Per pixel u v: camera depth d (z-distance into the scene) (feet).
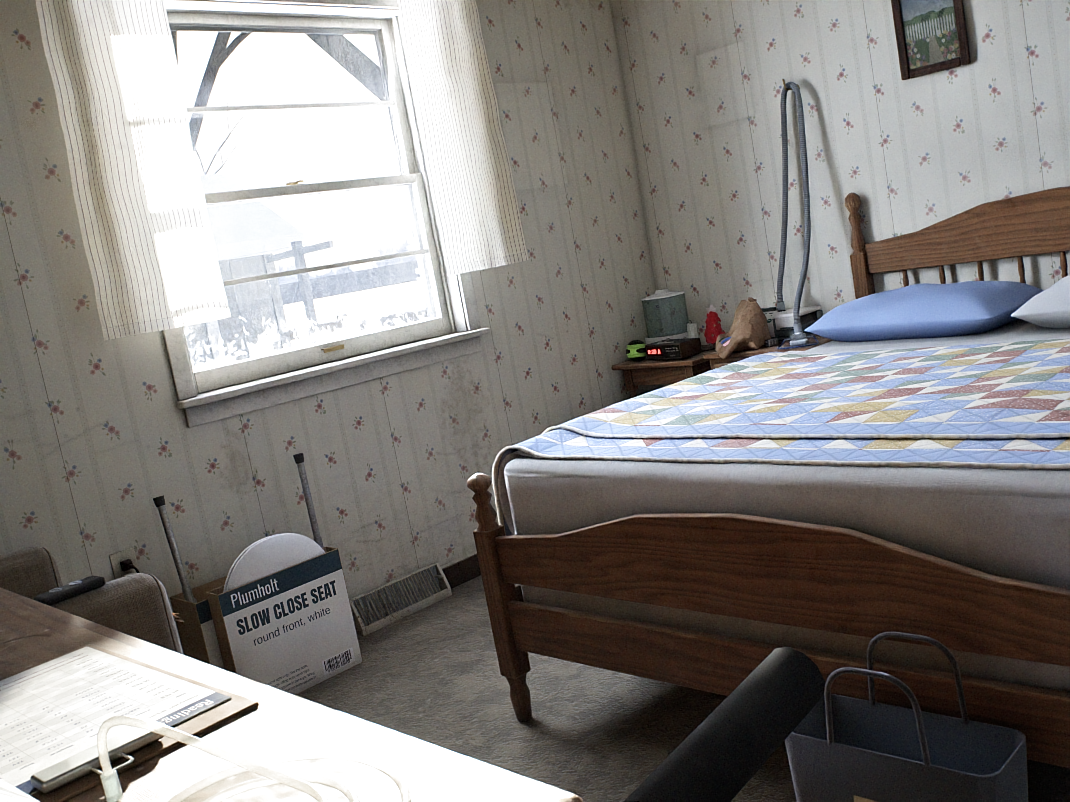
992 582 5.056
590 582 7.119
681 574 6.508
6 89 8.444
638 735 7.463
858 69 11.724
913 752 5.388
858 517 5.698
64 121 8.497
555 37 13.190
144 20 9.011
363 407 10.948
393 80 11.753
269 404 10.107
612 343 13.836
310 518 10.050
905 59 11.227
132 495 9.145
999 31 10.552
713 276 13.803
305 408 10.442
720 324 13.401
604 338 13.723
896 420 6.506
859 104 11.814
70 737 2.484
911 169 11.560
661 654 6.793
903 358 8.835
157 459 9.319
